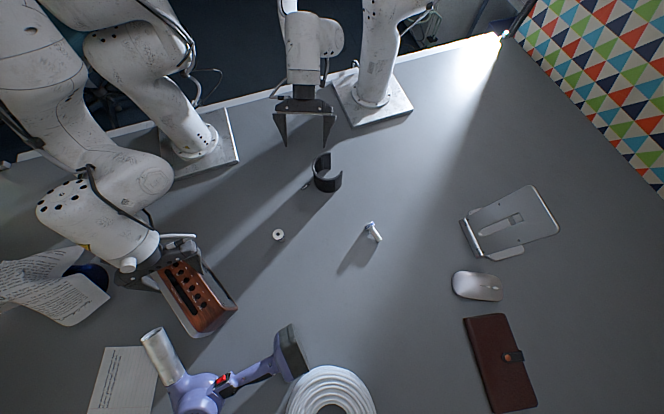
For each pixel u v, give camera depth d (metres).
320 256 0.615
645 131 0.665
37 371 0.524
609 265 0.608
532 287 0.588
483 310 0.569
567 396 0.509
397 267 0.605
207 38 2.022
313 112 0.595
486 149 0.733
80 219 0.312
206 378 0.473
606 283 0.592
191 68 0.504
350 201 0.671
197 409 0.425
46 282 0.455
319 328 0.555
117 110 1.698
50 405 0.502
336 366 0.528
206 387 0.462
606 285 0.590
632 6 0.619
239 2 2.199
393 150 0.732
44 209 0.302
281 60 1.928
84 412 0.498
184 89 1.816
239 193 0.679
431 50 0.896
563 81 0.809
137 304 0.574
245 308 0.571
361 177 0.698
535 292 0.584
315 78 0.547
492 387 0.499
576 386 0.515
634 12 0.619
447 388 0.514
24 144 1.635
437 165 0.713
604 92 0.720
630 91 0.669
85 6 0.360
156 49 0.453
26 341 0.545
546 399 0.507
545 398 0.507
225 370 0.525
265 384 0.516
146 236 0.394
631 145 0.700
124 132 0.759
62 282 0.469
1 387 0.514
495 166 0.712
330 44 0.559
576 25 0.734
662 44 0.593
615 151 0.731
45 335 0.550
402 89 0.821
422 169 0.708
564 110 0.789
